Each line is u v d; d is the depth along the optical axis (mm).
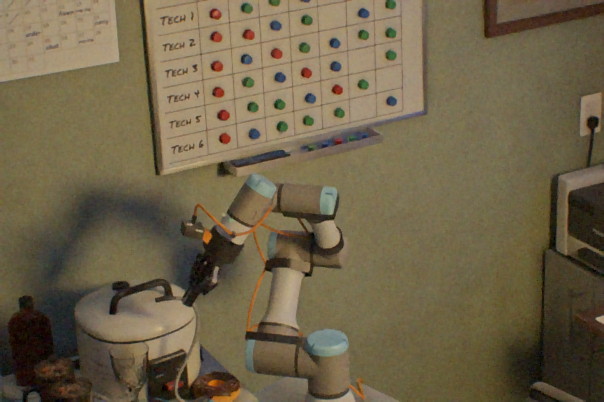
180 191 3357
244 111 3355
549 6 3691
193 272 2947
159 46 3195
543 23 3684
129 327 3014
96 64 3148
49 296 3284
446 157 3702
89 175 3231
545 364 4076
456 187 3751
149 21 3159
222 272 3489
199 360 3160
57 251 3255
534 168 3858
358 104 3502
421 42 3531
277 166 3374
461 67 3630
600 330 3364
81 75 3141
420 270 3786
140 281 3194
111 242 3314
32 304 3148
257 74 3339
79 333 3097
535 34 3709
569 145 3891
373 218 3654
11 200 3160
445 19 3557
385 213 3667
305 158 3404
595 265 3728
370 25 3443
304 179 3514
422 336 3865
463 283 3873
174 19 3190
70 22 3087
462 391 4003
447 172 3720
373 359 3809
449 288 3855
